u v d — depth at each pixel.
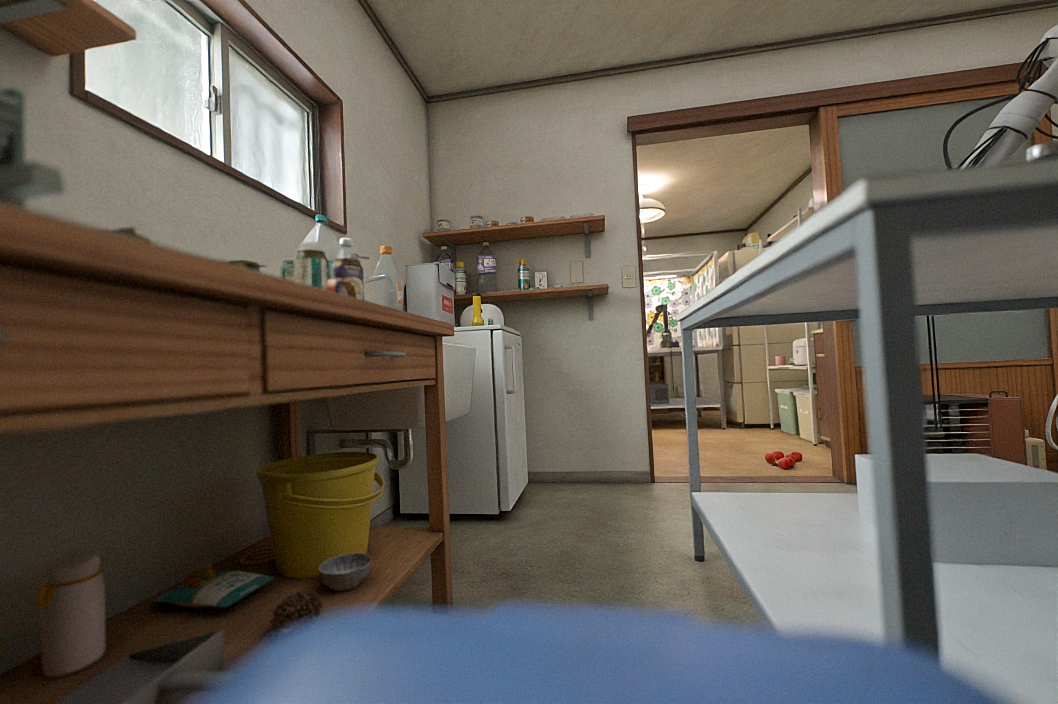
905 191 0.402
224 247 1.204
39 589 0.670
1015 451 1.876
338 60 1.807
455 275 2.521
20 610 0.752
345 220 1.783
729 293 0.906
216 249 1.179
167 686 0.587
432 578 1.240
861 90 2.297
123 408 0.435
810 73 2.398
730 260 4.314
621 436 2.519
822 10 2.206
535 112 2.653
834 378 2.372
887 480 0.412
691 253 4.306
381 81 2.176
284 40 1.488
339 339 0.793
